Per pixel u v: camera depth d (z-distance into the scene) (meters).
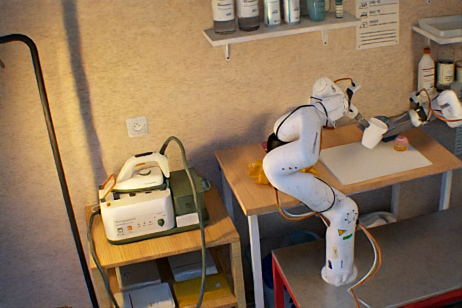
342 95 2.032
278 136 1.870
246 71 2.481
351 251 2.018
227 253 2.865
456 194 3.077
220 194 2.711
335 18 2.362
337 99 1.992
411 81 2.698
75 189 2.524
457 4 2.579
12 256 2.588
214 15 2.239
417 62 2.662
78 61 2.287
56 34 2.218
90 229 2.347
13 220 2.513
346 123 2.710
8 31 2.163
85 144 2.446
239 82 2.495
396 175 2.277
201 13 2.325
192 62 2.407
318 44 2.505
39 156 2.417
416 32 2.592
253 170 2.349
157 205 2.239
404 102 2.739
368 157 2.416
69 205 2.245
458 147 2.937
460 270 2.041
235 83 2.493
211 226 2.342
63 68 2.284
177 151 2.565
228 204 2.680
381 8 2.497
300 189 1.808
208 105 2.507
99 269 2.162
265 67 2.494
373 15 2.503
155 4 2.264
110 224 2.227
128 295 2.434
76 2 2.184
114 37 2.282
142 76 2.381
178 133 2.529
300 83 2.566
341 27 2.308
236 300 2.418
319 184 1.848
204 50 2.397
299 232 2.838
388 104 2.722
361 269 2.113
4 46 2.184
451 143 2.917
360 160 2.401
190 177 2.225
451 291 1.978
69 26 2.217
